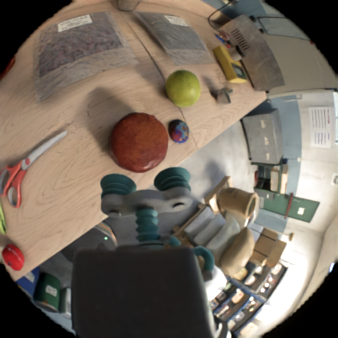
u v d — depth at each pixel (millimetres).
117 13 107
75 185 158
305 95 821
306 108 932
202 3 144
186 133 242
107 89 163
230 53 259
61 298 426
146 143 150
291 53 232
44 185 126
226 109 326
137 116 142
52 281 482
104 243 740
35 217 112
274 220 2678
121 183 86
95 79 147
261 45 233
